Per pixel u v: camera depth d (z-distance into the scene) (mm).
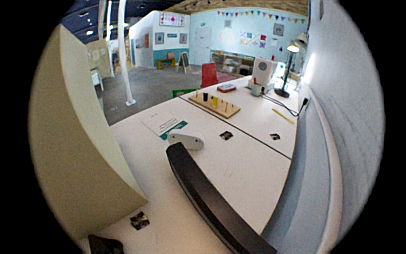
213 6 3436
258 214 196
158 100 2168
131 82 3179
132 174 255
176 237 150
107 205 113
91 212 83
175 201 220
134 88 2716
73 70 56
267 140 406
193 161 206
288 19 2043
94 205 90
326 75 324
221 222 120
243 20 3132
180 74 3893
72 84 54
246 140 401
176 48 5078
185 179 179
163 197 223
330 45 251
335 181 81
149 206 197
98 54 3058
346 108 134
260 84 735
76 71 66
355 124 88
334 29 158
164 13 3422
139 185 235
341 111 159
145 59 5100
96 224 90
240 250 85
